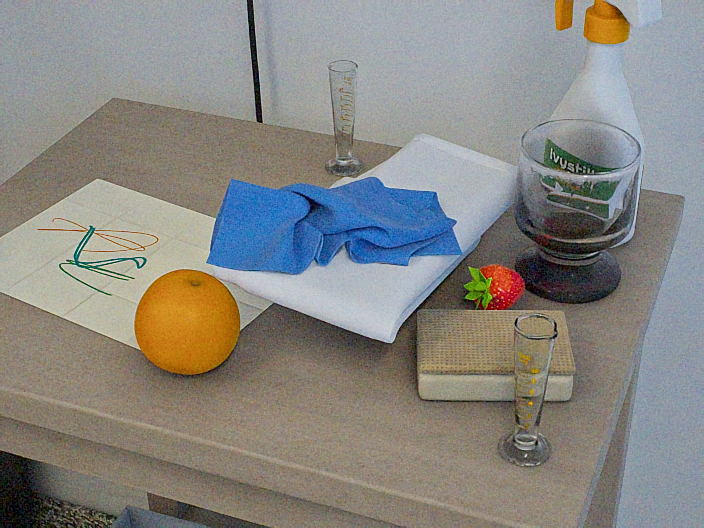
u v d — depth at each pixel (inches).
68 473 64.74
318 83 46.70
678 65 41.08
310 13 45.28
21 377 32.55
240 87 48.12
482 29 43.06
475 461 29.63
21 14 50.31
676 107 41.86
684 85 41.36
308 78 46.75
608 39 34.67
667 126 42.34
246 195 31.78
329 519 31.38
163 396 31.83
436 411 31.21
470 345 31.52
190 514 55.74
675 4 40.07
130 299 35.51
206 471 30.88
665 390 47.96
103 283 36.23
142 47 48.89
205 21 47.16
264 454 29.92
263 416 31.12
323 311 30.70
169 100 49.74
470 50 43.64
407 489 28.84
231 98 48.55
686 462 49.36
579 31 41.77
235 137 44.14
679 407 48.12
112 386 32.20
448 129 45.61
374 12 44.28
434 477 29.17
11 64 51.87
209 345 31.21
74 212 39.72
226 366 32.87
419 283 31.40
